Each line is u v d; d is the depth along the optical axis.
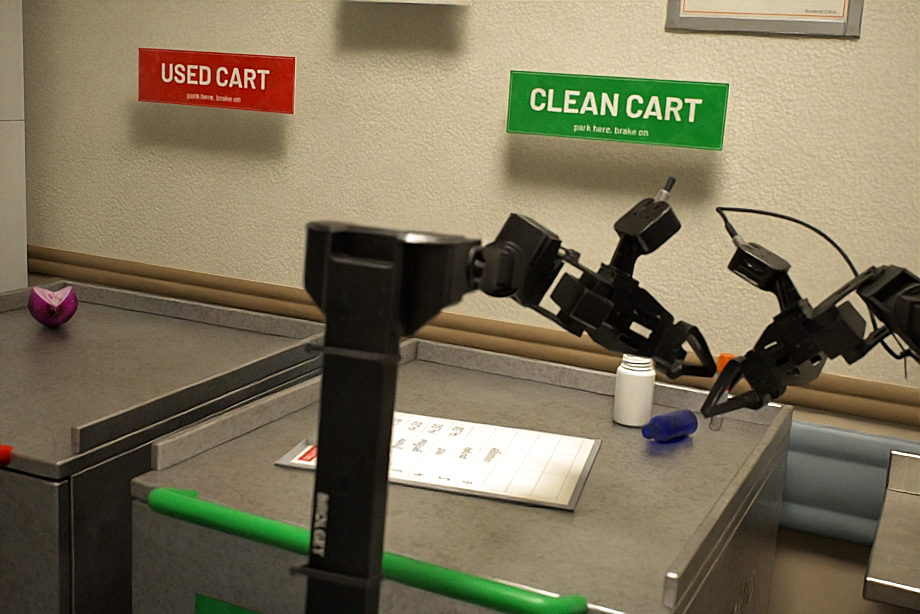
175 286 1.870
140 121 1.854
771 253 1.061
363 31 1.648
